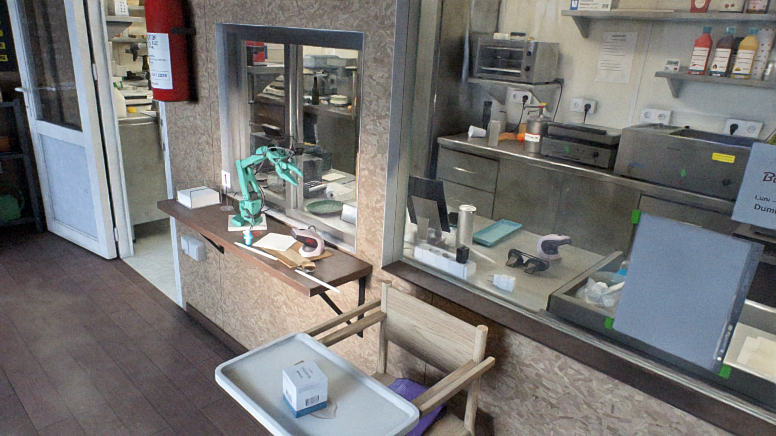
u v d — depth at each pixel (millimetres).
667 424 1123
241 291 2348
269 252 1718
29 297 2886
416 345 1425
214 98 2153
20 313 2729
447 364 1359
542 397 1333
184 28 2102
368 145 1580
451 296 1492
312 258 1693
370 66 1505
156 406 2134
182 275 2773
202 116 2256
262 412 1038
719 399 1120
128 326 2672
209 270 2531
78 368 2334
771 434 1026
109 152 3181
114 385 2240
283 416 1049
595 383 1221
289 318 2110
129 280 3136
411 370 1662
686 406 1091
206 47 2112
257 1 1812
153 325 2693
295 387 1020
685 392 1136
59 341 2517
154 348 2507
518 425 1407
